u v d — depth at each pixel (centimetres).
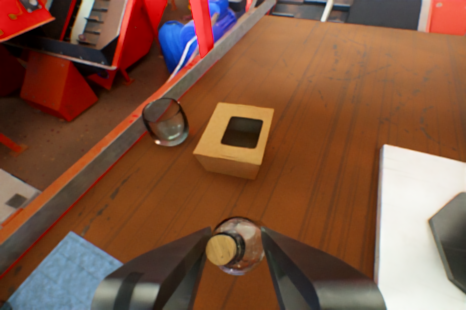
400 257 29.5
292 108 52.7
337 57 65.8
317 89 56.7
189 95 58.8
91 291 30.6
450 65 59.4
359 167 41.0
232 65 67.0
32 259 34.3
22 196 40.6
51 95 181.1
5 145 178.3
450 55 62.5
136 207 38.8
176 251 9.0
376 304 5.9
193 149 46.5
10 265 33.2
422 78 56.7
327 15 137.6
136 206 39.0
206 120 52.0
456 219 31.3
